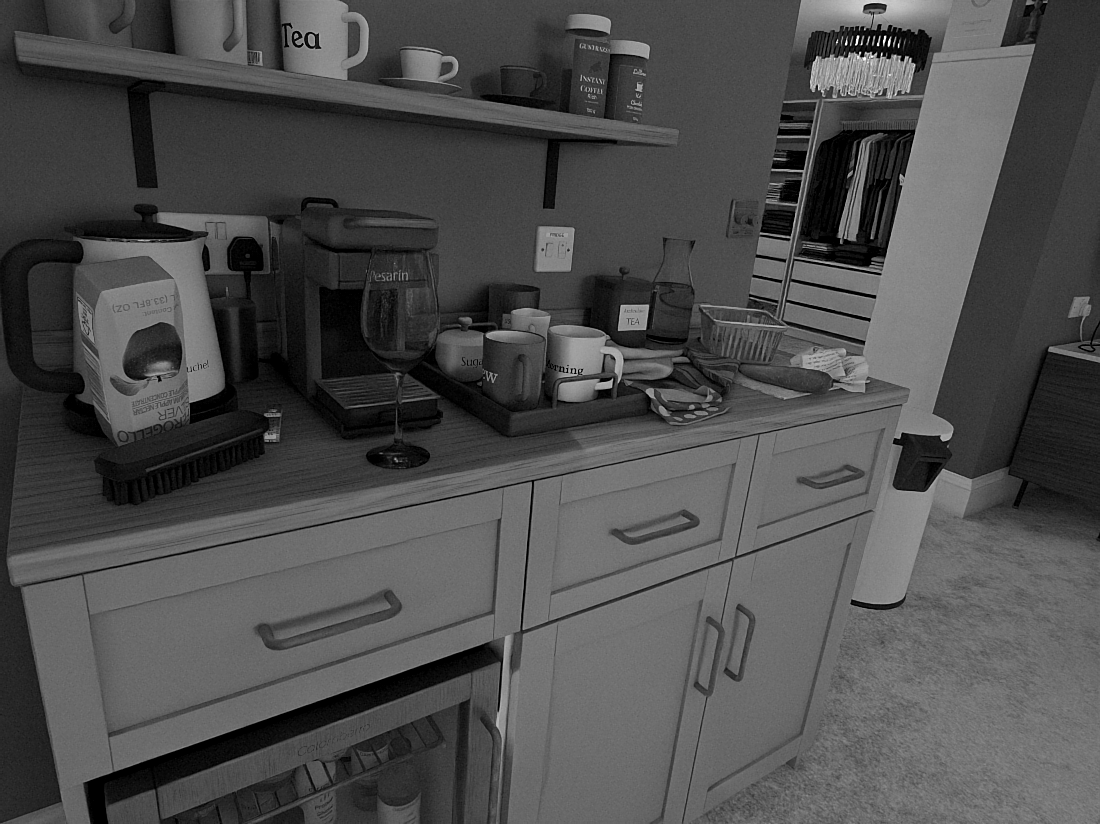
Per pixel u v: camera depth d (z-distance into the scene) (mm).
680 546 1020
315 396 871
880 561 2125
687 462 957
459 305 1259
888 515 2076
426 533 745
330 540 683
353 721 779
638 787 1168
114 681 614
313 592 698
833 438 1153
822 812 1438
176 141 938
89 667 591
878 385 1242
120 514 600
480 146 1185
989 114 2692
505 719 947
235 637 666
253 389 943
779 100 1548
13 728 1057
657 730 1145
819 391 1109
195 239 777
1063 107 2431
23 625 1020
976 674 1909
